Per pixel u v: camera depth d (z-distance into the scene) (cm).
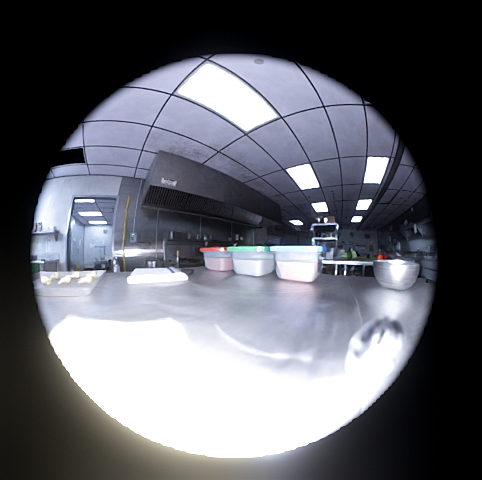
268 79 36.1
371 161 101.9
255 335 14.3
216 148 169.8
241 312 21.2
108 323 7.8
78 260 316.8
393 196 142.9
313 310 19.4
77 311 9.5
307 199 366.4
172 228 295.5
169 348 7.9
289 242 1060.8
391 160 59.7
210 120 106.1
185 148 159.8
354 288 26.6
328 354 8.4
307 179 248.9
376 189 174.6
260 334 14.5
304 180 256.4
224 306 23.7
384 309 11.5
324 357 8.2
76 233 276.4
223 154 187.2
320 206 411.5
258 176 264.5
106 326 7.0
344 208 375.4
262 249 47.4
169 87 36.5
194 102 70.3
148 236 253.1
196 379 6.0
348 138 85.3
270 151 173.1
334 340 10.3
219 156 193.0
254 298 28.0
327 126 83.3
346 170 166.0
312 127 96.6
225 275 56.1
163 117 82.4
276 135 131.8
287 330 14.7
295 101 60.9
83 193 120.3
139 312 17.3
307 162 184.2
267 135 134.7
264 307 23.0
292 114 84.1
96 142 59.6
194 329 15.3
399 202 142.2
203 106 79.6
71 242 233.0
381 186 150.7
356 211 370.4
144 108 54.1
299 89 39.9
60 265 89.7
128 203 205.1
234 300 27.0
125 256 215.4
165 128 104.1
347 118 50.5
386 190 140.2
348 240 714.3
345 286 29.9
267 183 295.9
